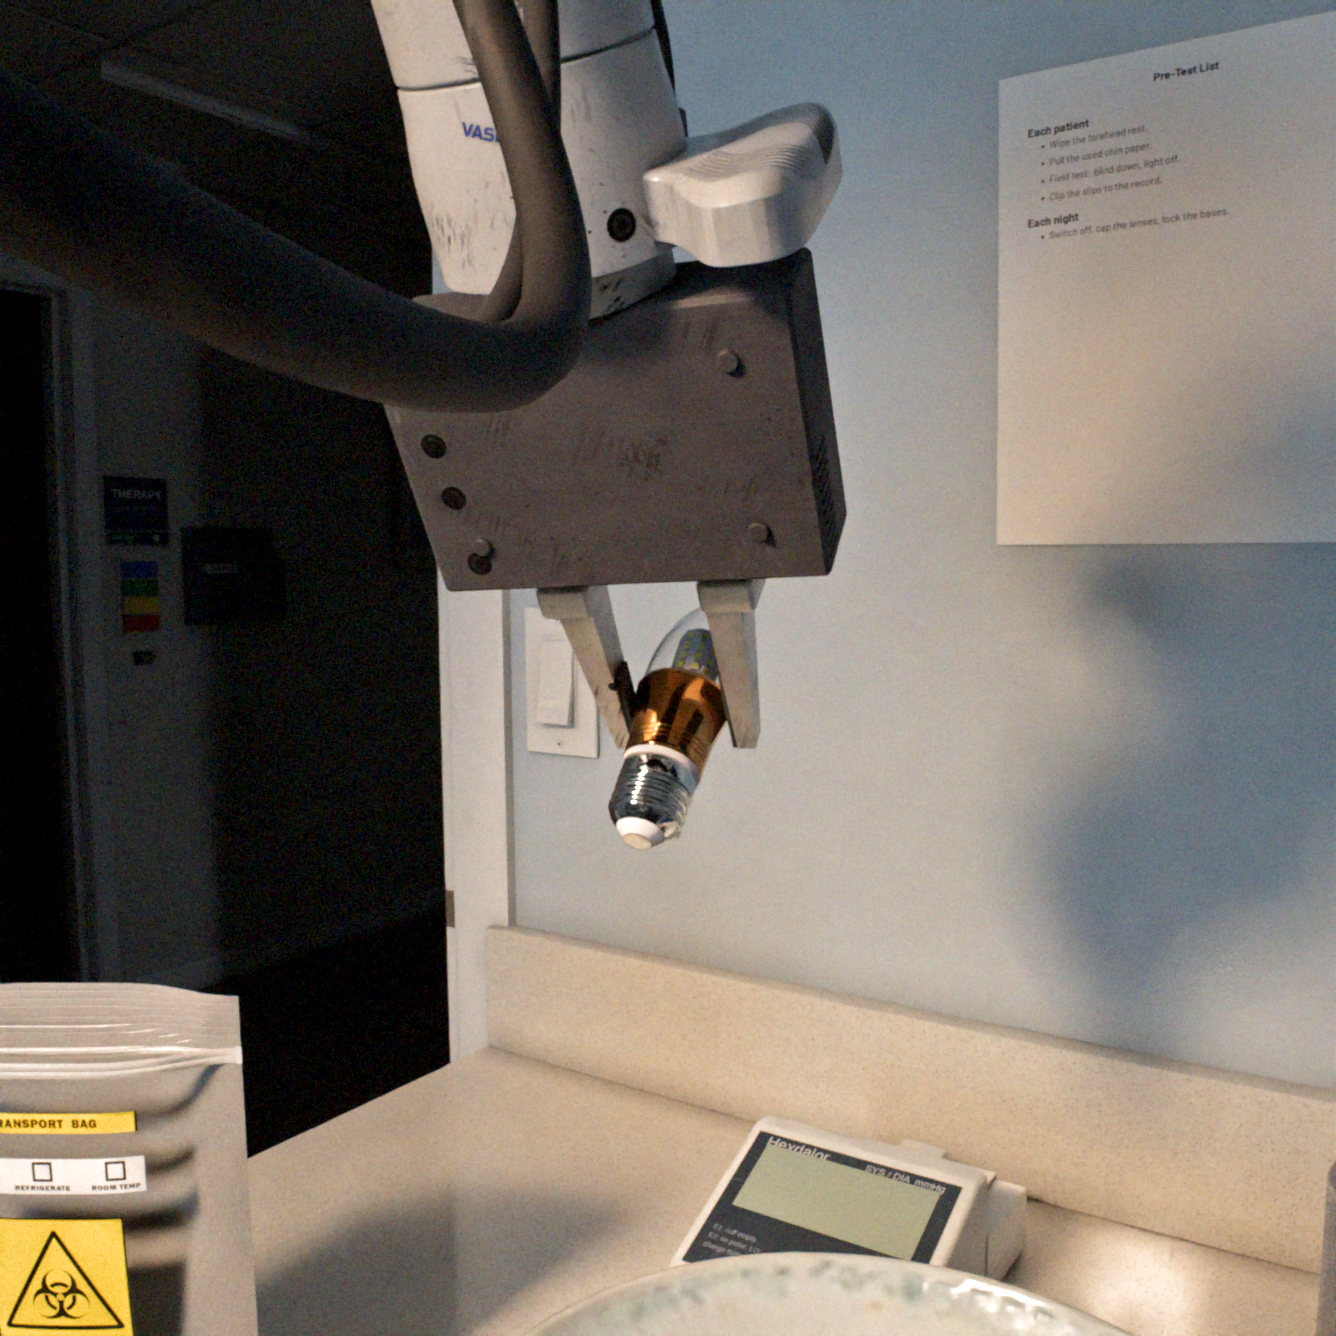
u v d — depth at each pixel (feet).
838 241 2.590
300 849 13.219
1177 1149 2.257
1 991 1.629
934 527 2.518
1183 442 2.227
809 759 2.721
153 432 11.549
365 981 12.431
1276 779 2.185
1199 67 2.159
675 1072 2.903
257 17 8.202
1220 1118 2.209
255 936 12.766
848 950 2.701
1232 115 2.135
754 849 2.819
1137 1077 2.291
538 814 3.181
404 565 14.214
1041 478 2.380
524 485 1.224
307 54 8.841
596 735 3.037
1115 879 2.361
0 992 1.628
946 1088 2.514
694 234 0.976
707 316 1.074
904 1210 1.986
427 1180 2.528
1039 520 2.389
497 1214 2.393
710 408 1.125
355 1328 2.021
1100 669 2.349
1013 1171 2.443
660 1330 1.641
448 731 3.344
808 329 1.119
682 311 1.077
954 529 2.494
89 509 11.006
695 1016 2.858
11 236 0.164
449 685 3.294
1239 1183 2.197
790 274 1.077
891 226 2.521
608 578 1.265
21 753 19.577
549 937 3.128
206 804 12.214
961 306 2.450
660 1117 2.821
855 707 2.649
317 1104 9.553
